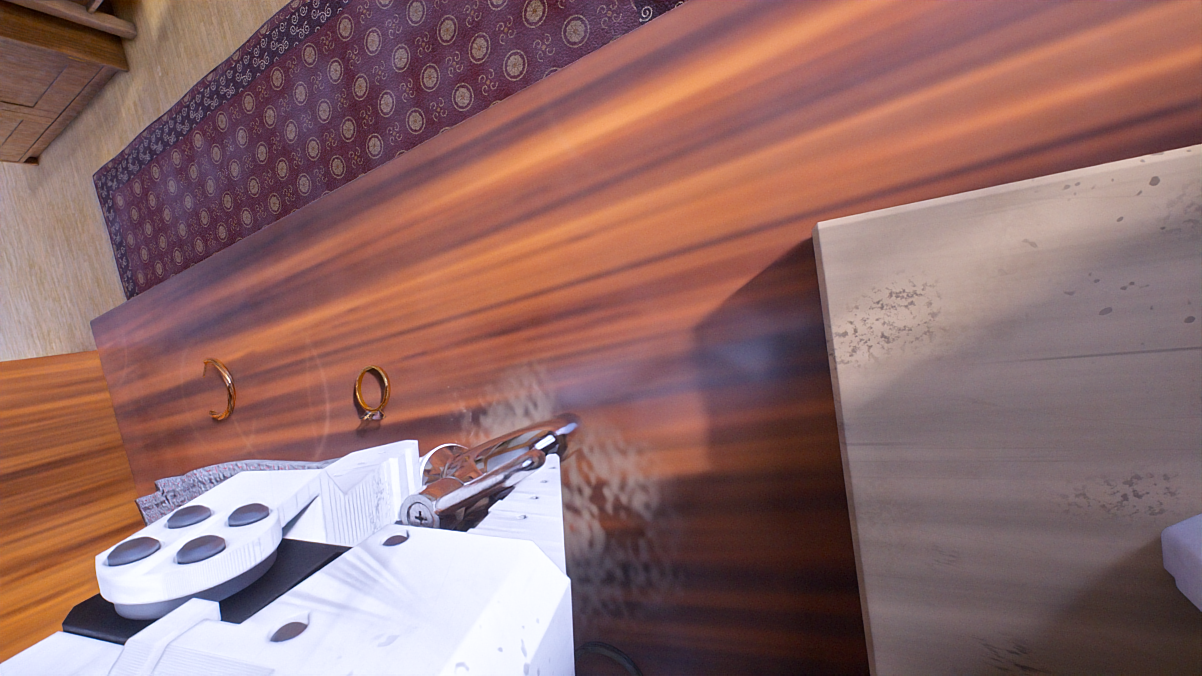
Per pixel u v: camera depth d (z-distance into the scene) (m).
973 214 0.099
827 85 0.122
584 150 0.153
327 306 0.218
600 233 0.155
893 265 0.107
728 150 0.135
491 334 0.180
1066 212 0.093
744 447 0.144
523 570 0.072
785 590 0.145
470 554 0.075
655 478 0.158
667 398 0.153
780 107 0.127
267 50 1.545
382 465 0.133
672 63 0.138
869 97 0.119
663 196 0.144
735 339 0.141
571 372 0.167
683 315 0.147
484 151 0.170
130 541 0.072
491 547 0.076
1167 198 0.087
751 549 0.147
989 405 0.103
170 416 0.296
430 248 0.187
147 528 0.079
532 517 0.100
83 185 2.234
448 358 0.191
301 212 0.217
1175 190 0.086
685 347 0.148
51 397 0.307
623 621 0.172
